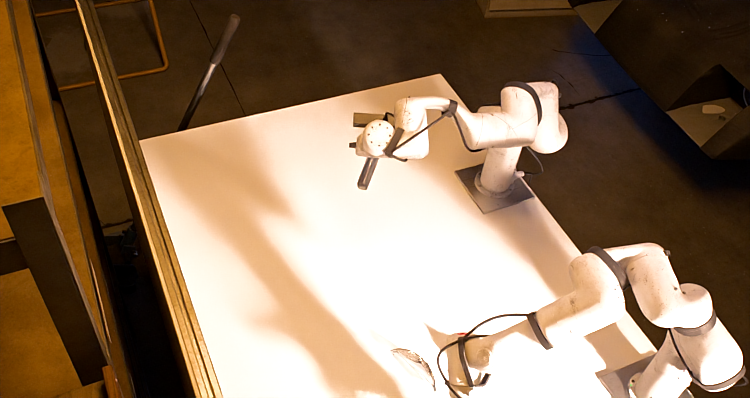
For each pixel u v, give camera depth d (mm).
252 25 4319
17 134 812
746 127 2952
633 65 3362
